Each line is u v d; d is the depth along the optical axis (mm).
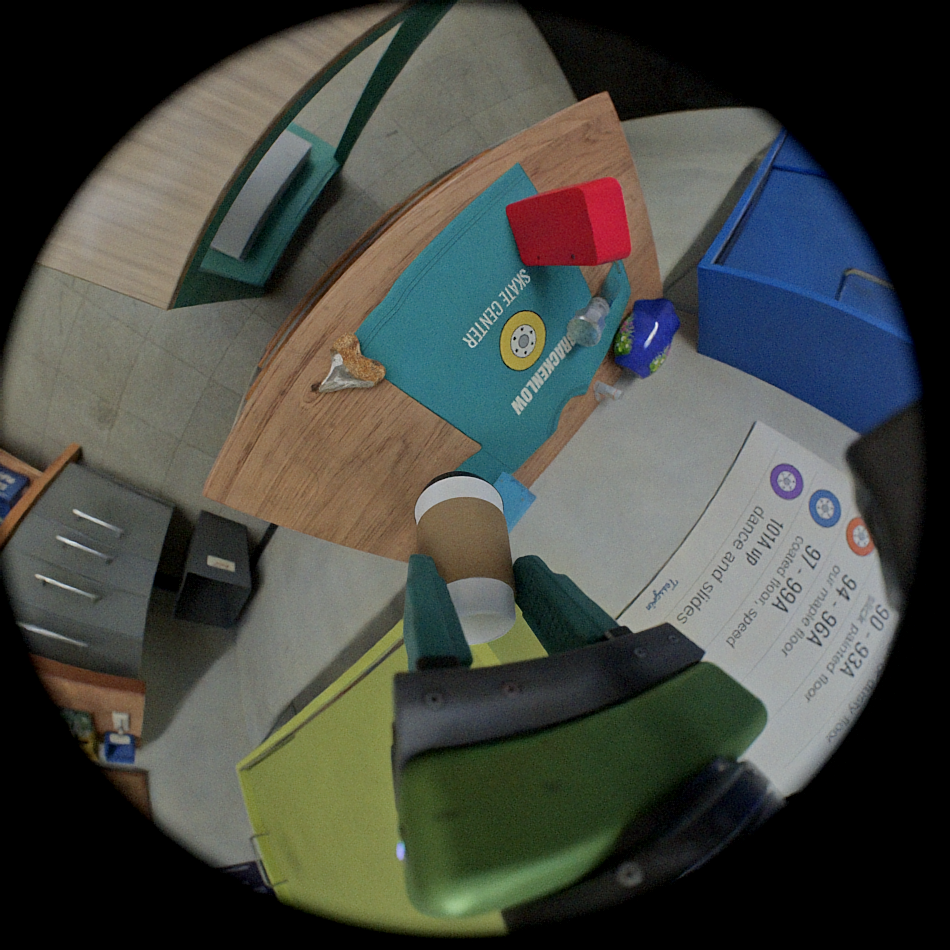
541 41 474
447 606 98
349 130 408
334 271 609
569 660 63
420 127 664
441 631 83
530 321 342
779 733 145
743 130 379
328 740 335
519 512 433
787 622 209
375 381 268
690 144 617
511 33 429
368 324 248
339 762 304
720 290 294
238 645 1068
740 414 355
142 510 725
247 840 362
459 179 204
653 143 742
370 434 318
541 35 448
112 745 284
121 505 648
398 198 821
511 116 739
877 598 123
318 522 340
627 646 68
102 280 95
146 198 85
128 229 89
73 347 433
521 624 384
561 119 190
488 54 498
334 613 734
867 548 157
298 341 225
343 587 756
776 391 319
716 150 552
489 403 382
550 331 367
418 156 742
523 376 387
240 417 230
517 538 526
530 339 358
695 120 492
